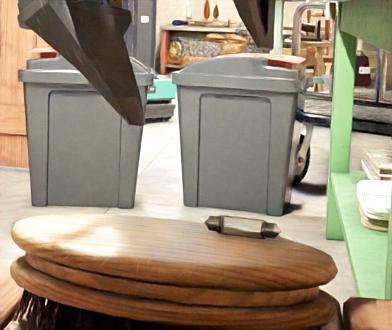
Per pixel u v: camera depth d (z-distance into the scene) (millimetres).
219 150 2590
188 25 7543
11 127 3060
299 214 2582
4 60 3061
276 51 4205
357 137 4186
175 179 3034
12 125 3058
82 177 2567
